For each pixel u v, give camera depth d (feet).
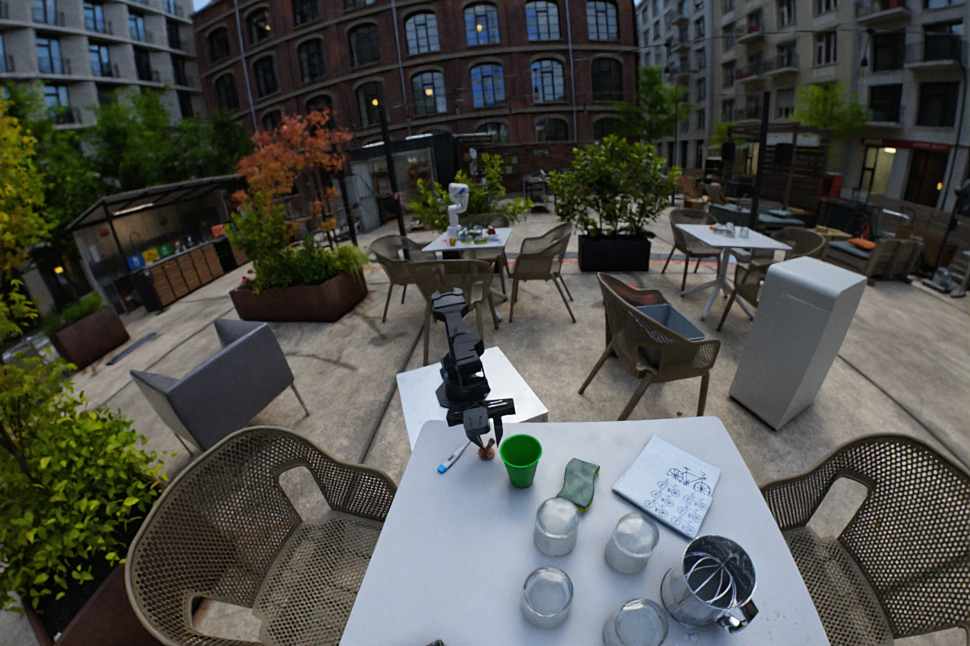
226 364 4.411
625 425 2.399
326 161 9.522
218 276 21.050
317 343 9.332
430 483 2.115
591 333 8.312
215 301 15.383
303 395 6.992
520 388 3.859
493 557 1.601
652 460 2.020
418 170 37.532
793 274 3.784
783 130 19.185
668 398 5.772
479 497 1.986
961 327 5.414
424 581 1.489
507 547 1.651
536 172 39.276
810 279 3.542
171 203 21.730
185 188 18.779
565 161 38.382
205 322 12.448
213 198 25.500
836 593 1.382
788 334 3.988
